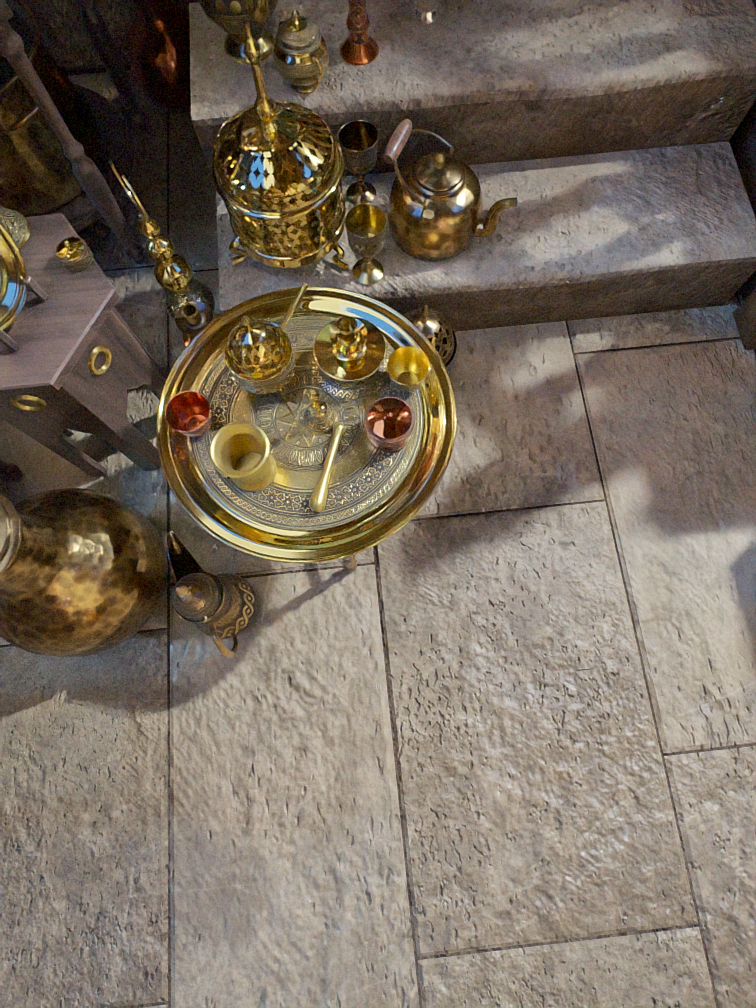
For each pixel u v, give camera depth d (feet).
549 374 4.064
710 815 3.279
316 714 3.454
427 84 3.452
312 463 2.703
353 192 3.836
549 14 3.595
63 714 3.470
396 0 3.643
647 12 3.590
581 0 3.625
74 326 2.629
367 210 3.349
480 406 4.001
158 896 3.198
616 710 3.440
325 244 3.459
